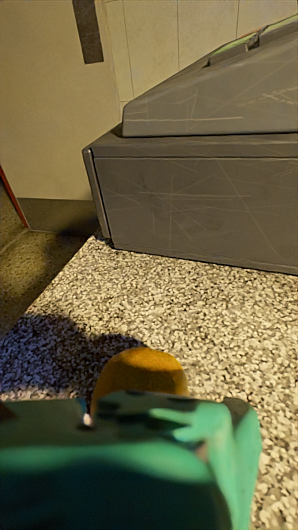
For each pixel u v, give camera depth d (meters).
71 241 2.010
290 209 0.181
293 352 0.172
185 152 0.183
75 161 1.640
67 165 1.677
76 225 1.984
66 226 2.026
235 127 0.171
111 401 0.051
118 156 0.205
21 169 1.822
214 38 1.203
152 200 0.218
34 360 0.195
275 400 0.153
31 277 1.760
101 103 1.370
